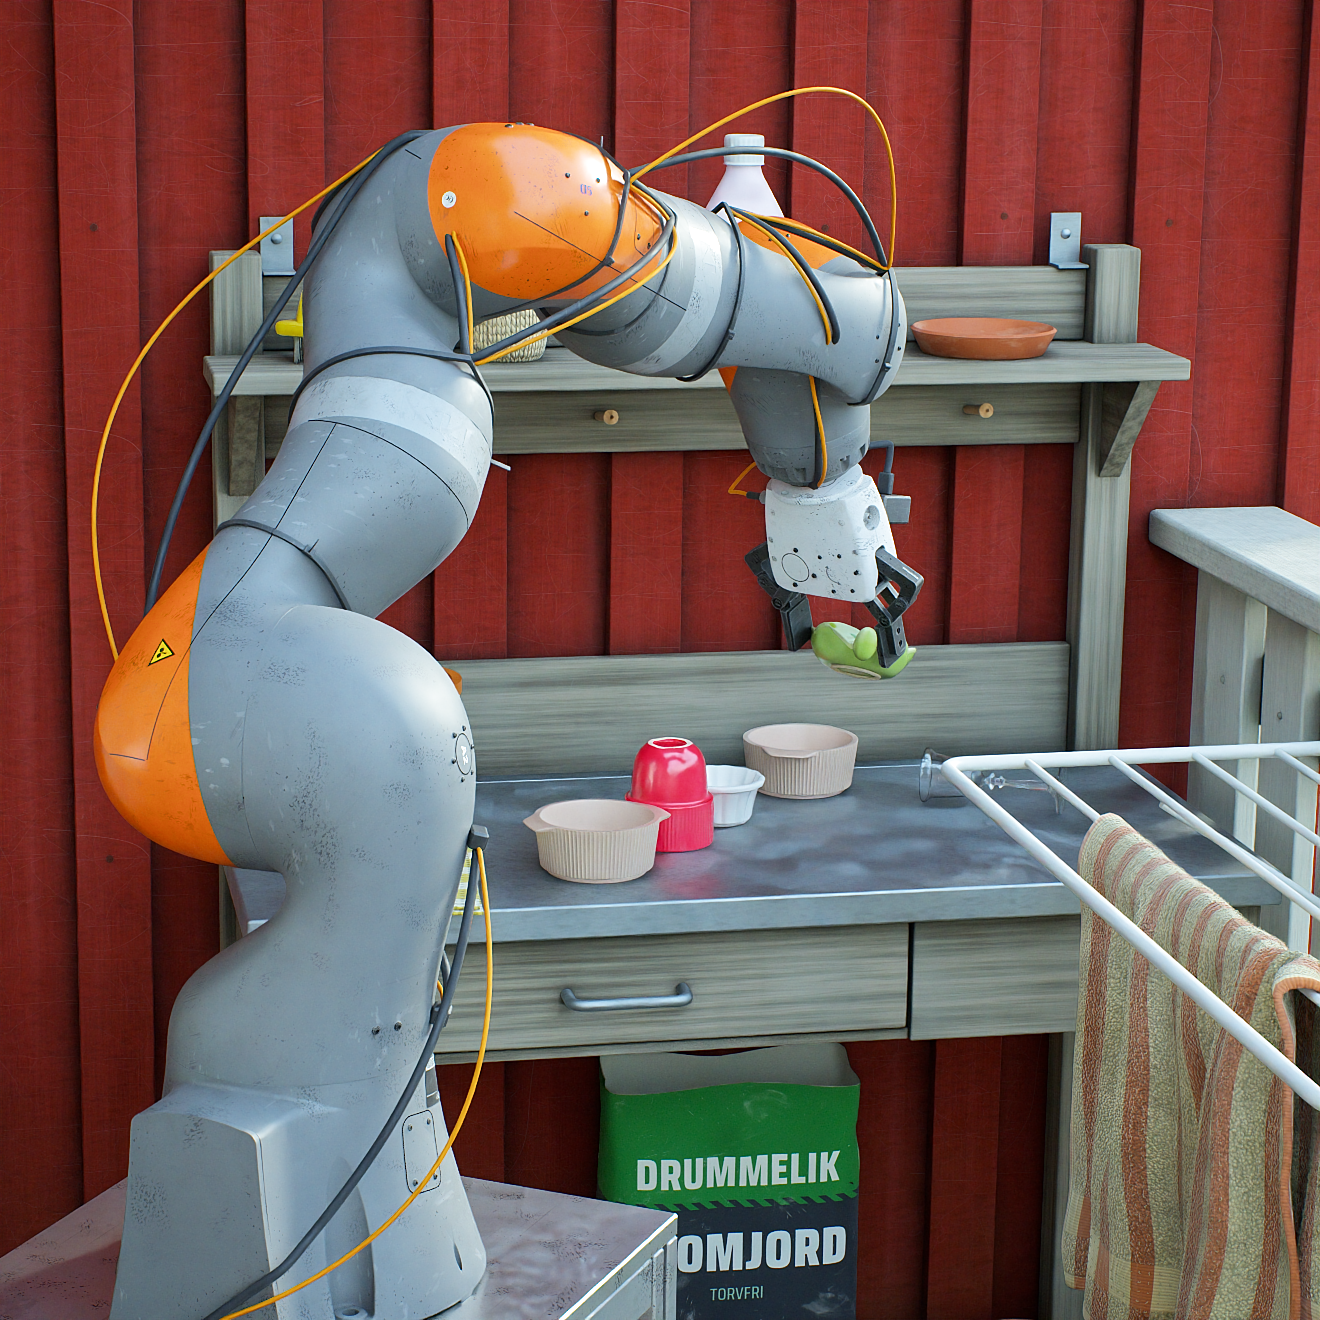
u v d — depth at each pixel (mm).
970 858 2953
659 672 3218
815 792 3132
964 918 2874
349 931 2081
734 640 3275
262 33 3033
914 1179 3443
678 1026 2866
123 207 3043
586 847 2845
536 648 3236
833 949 2880
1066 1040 3367
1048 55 3208
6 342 3070
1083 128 3231
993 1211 3445
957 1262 3450
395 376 2199
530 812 3080
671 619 3234
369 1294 2125
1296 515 3341
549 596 3227
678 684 3225
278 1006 2094
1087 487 3241
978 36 3168
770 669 3240
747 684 3239
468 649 3200
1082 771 3253
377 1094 2122
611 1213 2316
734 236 2505
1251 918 2951
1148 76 3210
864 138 3190
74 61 3005
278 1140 2072
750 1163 3160
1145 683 3349
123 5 3003
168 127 3056
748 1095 3145
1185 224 3250
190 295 2349
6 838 3172
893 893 2856
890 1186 3439
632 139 3123
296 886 2092
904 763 3273
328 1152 2107
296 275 2314
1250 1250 2255
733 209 2530
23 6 3007
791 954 2873
